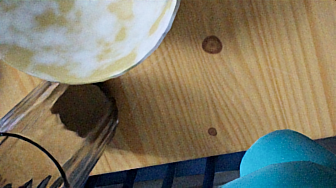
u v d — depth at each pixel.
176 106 0.440
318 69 0.402
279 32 0.398
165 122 0.448
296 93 0.413
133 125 0.456
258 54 0.408
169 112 0.444
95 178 0.835
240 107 0.428
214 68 0.420
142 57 0.358
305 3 0.385
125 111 0.453
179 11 0.409
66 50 0.398
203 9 0.404
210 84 0.426
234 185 0.075
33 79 0.461
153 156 0.463
